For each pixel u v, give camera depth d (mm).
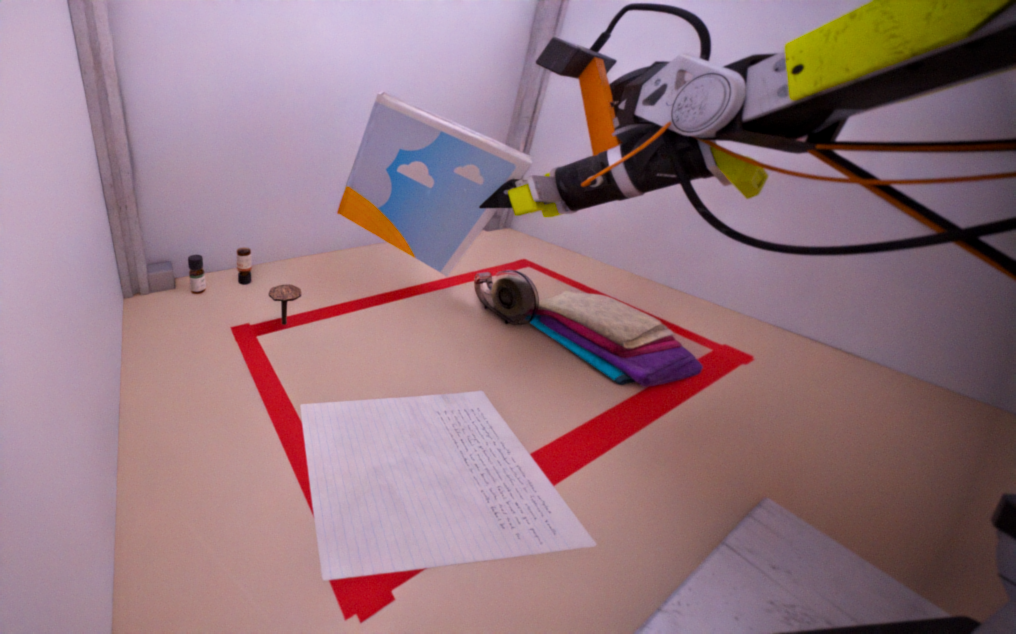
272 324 508
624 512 287
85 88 446
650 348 448
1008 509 151
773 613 221
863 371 447
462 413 373
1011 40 166
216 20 513
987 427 372
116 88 459
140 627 219
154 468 312
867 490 308
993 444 354
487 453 331
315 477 307
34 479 138
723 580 236
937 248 416
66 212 256
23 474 129
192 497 290
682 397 400
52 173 232
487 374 427
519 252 766
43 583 133
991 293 392
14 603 110
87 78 443
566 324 486
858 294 467
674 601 225
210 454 325
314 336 485
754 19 515
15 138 171
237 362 436
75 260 263
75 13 417
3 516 111
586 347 454
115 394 356
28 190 179
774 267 527
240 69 550
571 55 339
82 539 186
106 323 363
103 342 330
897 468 328
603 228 720
